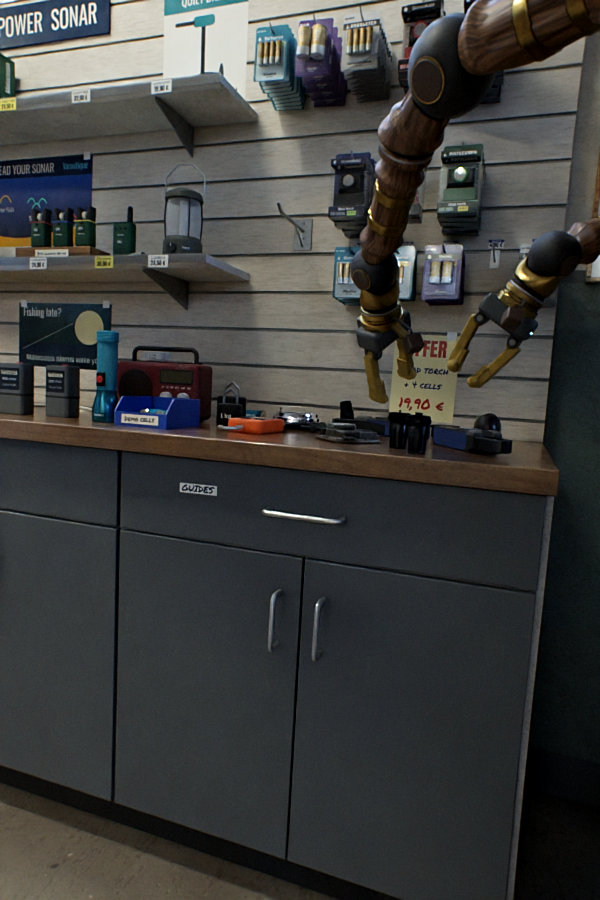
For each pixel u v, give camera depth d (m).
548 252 0.871
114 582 1.242
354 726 1.091
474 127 1.461
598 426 1.454
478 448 1.085
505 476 0.945
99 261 1.541
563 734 1.543
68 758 1.325
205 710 1.195
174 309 1.778
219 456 1.110
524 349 1.467
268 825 1.170
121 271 1.642
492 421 1.406
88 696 1.291
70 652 1.297
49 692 1.327
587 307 1.439
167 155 1.742
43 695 1.334
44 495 1.283
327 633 1.093
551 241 0.871
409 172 0.751
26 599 1.326
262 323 1.689
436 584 1.019
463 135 1.470
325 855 1.134
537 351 1.457
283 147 1.624
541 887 1.271
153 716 1.239
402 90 1.509
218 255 1.724
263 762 1.161
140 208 1.787
